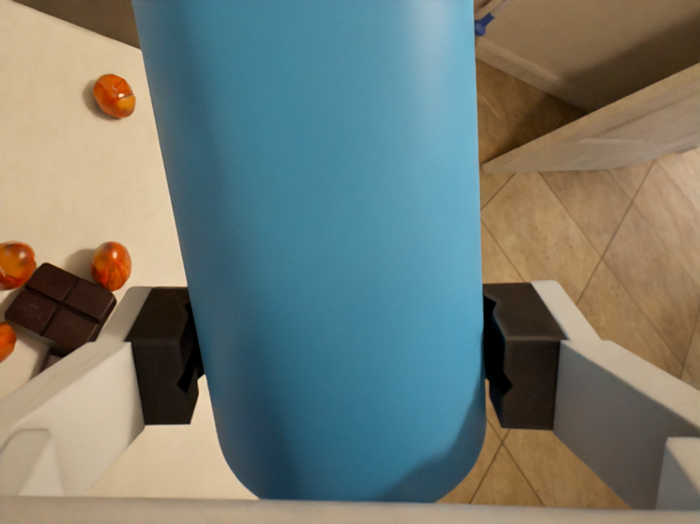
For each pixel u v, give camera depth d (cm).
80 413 7.5
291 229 7.0
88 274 30.2
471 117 7.7
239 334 7.4
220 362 7.7
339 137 7.0
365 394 7.0
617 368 7.0
